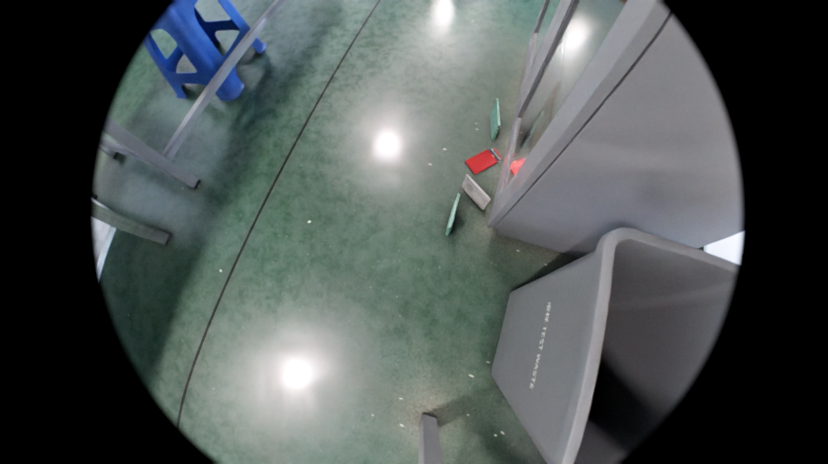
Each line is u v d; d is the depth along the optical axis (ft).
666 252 1.153
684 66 0.763
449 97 3.616
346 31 4.075
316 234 3.036
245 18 4.297
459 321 2.728
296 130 3.484
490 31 4.035
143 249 2.994
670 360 1.454
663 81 0.853
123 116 3.711
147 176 3.322
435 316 2.747
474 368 2.584
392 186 3.211
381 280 2.867
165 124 3.595
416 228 3.043
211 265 2.932
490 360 2.605
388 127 3.475
